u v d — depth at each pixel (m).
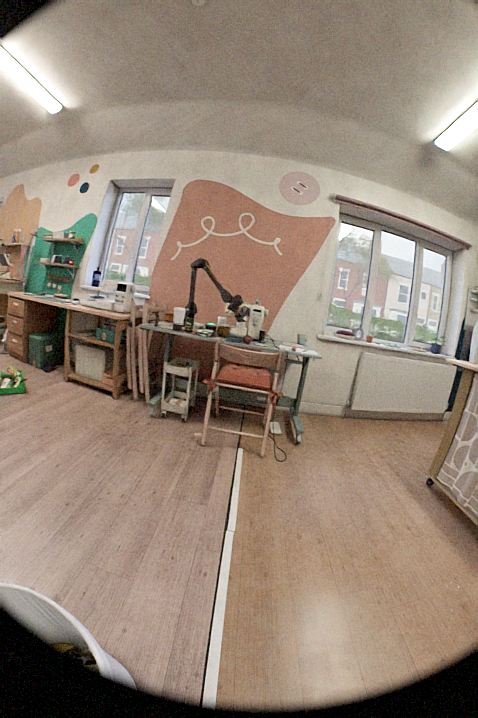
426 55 0.729
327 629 0.354
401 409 2.386
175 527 0.781
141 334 1.897
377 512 1.012
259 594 0.515
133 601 0.359
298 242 2.349
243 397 2.080
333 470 1.445
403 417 2.482
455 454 1.071
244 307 1.662
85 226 2.268
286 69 1.255
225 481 1.199
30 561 0.285
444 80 0.871
